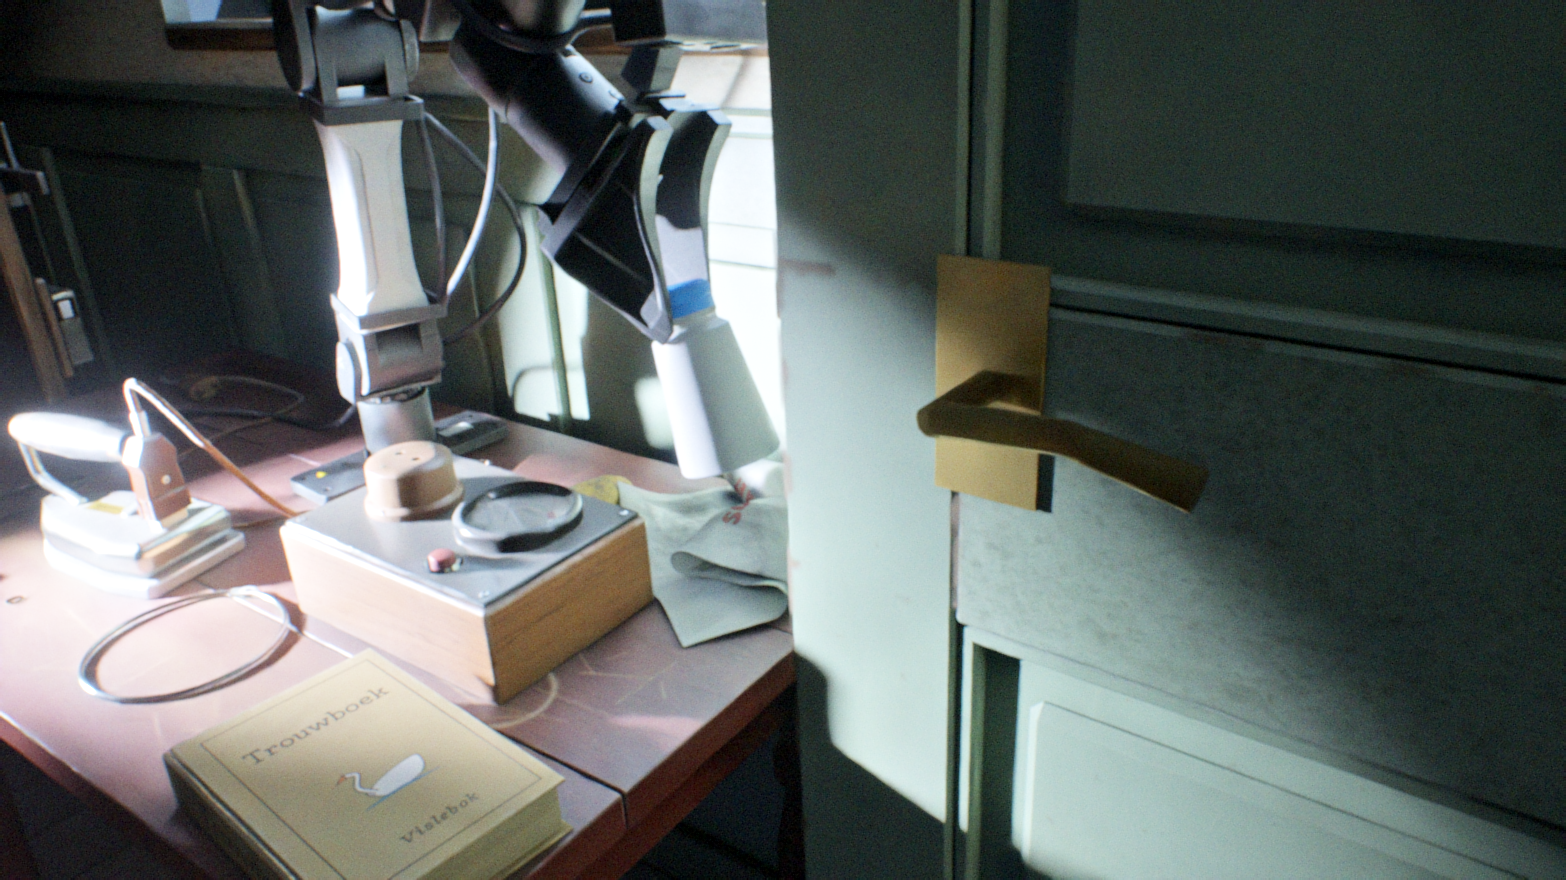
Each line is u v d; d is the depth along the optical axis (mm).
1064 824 599
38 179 1198
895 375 556
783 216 564
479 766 599
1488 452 405
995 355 513
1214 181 437
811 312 574
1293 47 404
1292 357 435
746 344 991
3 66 1617
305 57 820
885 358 556
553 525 741
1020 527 542
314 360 1428
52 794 1791
